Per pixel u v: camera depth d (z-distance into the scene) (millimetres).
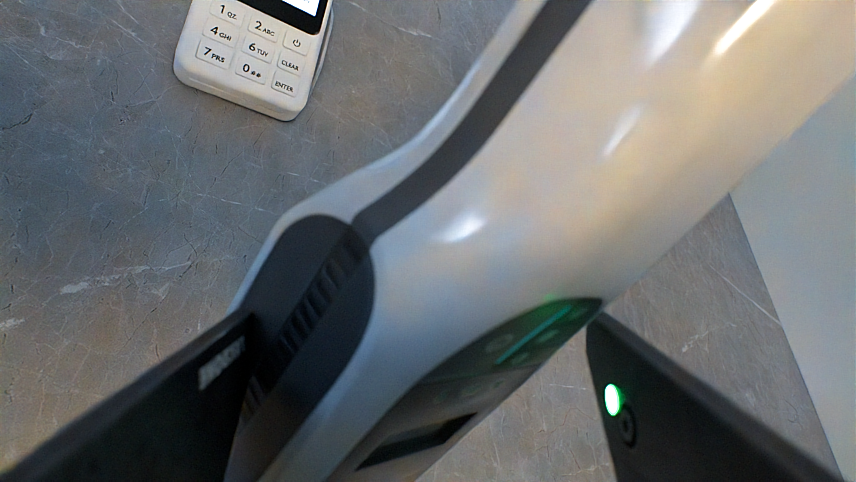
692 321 478
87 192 246
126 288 239
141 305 239
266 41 298
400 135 374
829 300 534
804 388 538
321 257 100
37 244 227
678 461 77
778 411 493
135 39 292
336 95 356
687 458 74
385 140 364
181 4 318
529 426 330
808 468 54
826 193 549
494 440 311
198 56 277
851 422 506
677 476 77
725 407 68
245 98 297
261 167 302
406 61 411
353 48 384
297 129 327
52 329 218
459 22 473
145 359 231
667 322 456
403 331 85
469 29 477
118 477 66
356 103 363
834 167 546
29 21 265
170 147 277
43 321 217
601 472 346
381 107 375
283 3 307
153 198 262
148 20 302
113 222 247
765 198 600
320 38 316
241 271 271
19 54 256
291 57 304
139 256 247
